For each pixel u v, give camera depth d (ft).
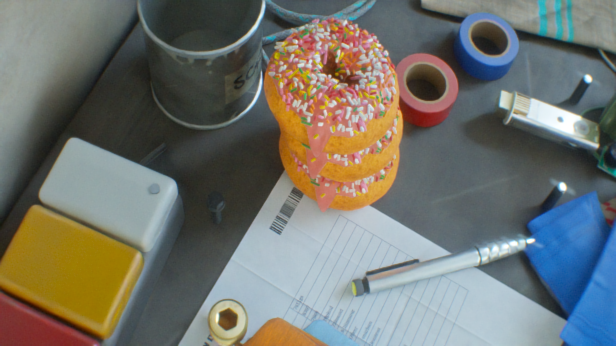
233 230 1.589
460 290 1.563
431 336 1.509
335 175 1.489
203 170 1.651
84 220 1.384
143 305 1.445
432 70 1.787
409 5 1.942
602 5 1.993
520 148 1.759
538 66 1.887
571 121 1.735
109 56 1.850
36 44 1.490
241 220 1.602
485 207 1.672
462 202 1.673
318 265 1.562
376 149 1.475
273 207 1.617
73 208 1.381
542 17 1.936
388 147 1.500
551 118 1.728
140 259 1.353
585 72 1.894
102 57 1.813
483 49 1.895
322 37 1.444
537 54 1.906
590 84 1.876
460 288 1.566
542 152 1.759
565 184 1.722
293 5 1.904
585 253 1.585
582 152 1.747
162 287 1.512
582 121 1.737
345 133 1.369
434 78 1.804
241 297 1.512
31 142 1.624
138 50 1.792
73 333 1.267
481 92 1.827
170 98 1.629
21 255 1.323
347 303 1.527
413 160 1.714
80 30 1.651
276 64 1.417
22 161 1.615
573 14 1.963
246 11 1.707
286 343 1.375
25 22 1.418
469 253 1.566
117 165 1.431
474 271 1.587
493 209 1.672
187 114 1.655
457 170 1.712
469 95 1.819
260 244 1.573
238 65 1.546
